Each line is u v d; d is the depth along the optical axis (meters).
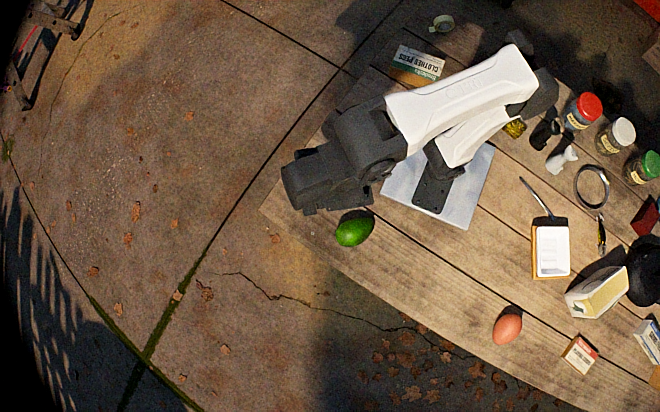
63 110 1.562
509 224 0.876
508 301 0.850
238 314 1.470
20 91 1.363
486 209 0.880
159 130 1.622
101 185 1.507
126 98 1.638
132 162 1.563
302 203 0.457
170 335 1.392
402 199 0.842
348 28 1.872
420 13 0.996
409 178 0.856
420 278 0.821
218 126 1.665
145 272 1.446
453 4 1.992
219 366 1.394
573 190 0.913
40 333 1.205
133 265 1.443
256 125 1.689
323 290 1.542
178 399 1.310
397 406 1.449
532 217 0.886
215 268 1.506
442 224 0.857
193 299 1.455
